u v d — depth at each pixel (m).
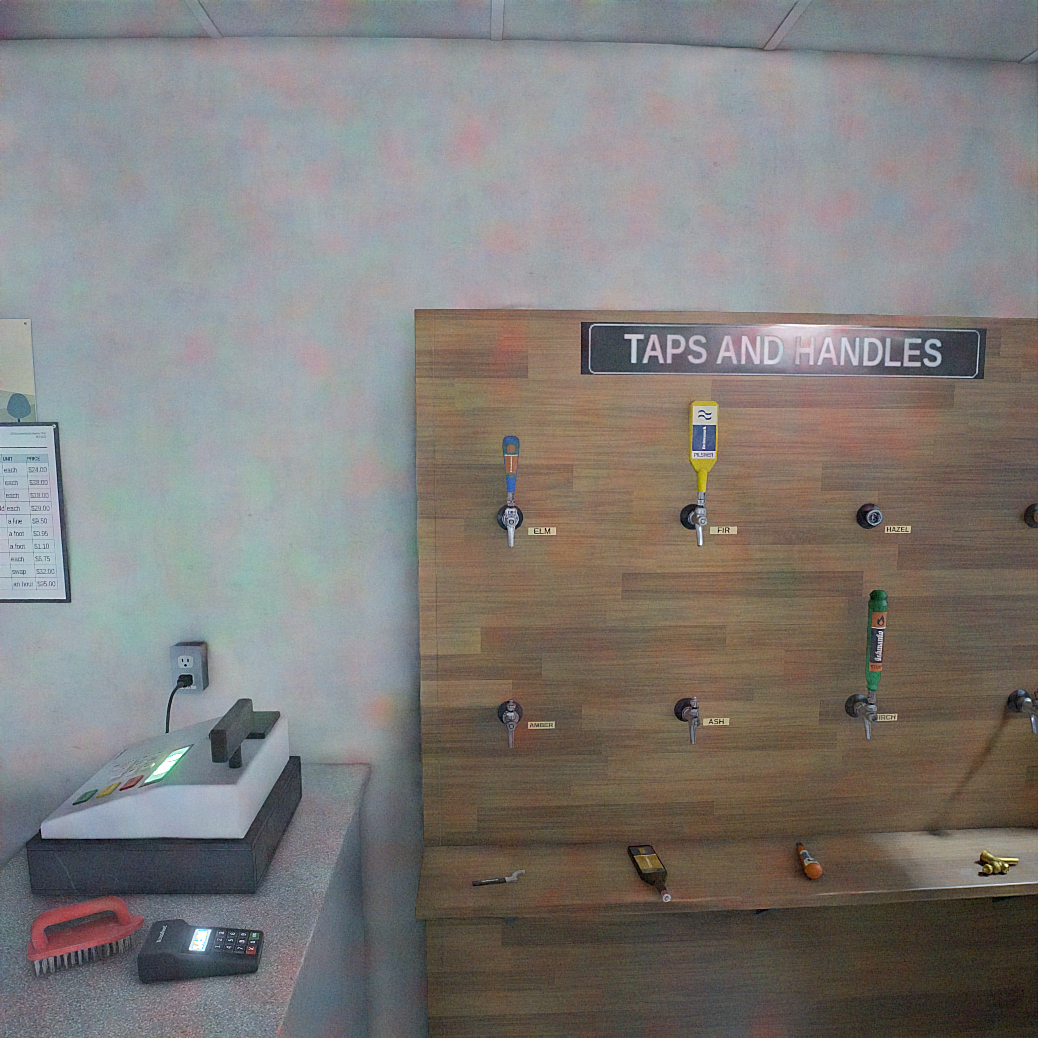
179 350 1.723
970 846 1.742
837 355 1.659
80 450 1.741
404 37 1.656
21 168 1.656
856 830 1.806
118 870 1.299
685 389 1.655
